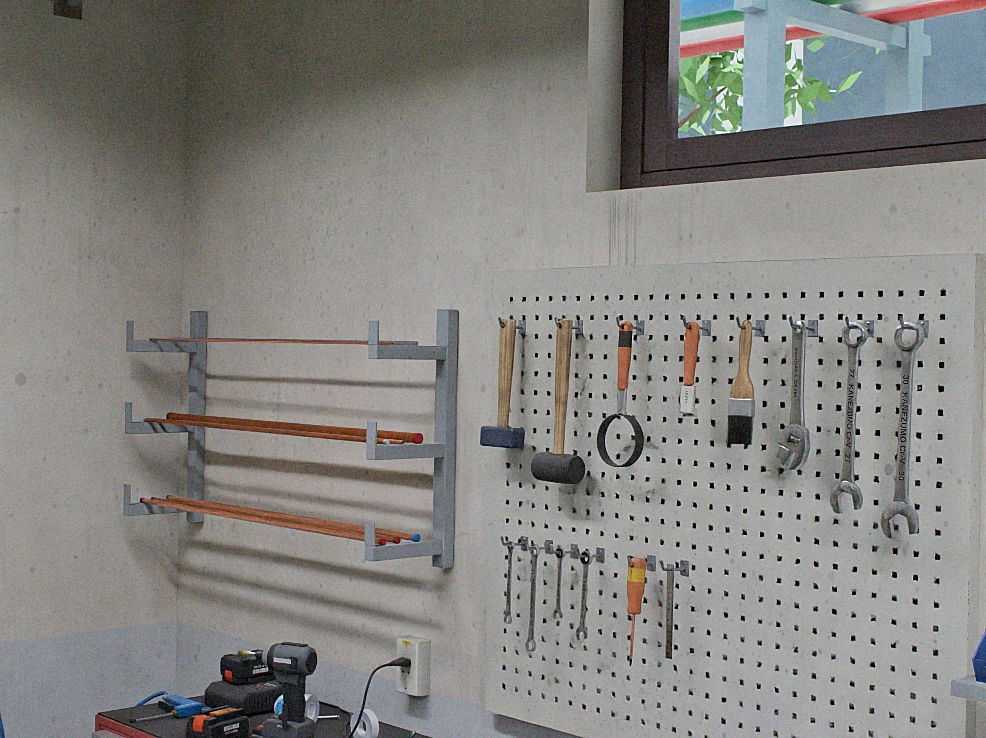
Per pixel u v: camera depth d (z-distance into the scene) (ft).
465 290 10.708
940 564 7.840
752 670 8.714
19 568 12.456
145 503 12.786
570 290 9.807
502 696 10.240
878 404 8.119
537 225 10.184
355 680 11.589
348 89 11.720
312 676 11.993
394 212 11.295
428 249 11.006
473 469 10.629
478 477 10.591
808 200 8.586
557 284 9.893
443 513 10.700
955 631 7.774
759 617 8.681
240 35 12.822
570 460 9.483
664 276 9.225
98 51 12.855
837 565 8.423
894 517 7.838
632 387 9.407
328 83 11.909
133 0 13.073
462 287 10.731
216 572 13.018
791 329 8.537
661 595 9.220
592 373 9.657
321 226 11.959
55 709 12.699
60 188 12.641
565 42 10.007
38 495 12.559
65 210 12.676
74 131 12.718
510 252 10.374
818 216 8.536
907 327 7.807
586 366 9.696
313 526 11.175
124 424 13.090
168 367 13.376
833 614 8.319
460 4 10.774
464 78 10.736
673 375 9.166
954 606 7.779
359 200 11.606
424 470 11.017
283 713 10.139
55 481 12.660
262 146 12.568
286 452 12.278
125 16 13.023
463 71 10.744
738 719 8.784
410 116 11.169
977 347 7.735
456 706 10.738
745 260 8.908
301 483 12.124
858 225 8.343
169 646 13.437
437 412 10.757
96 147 12.859
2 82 12.277
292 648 10.203
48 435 12.610
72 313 12.737
